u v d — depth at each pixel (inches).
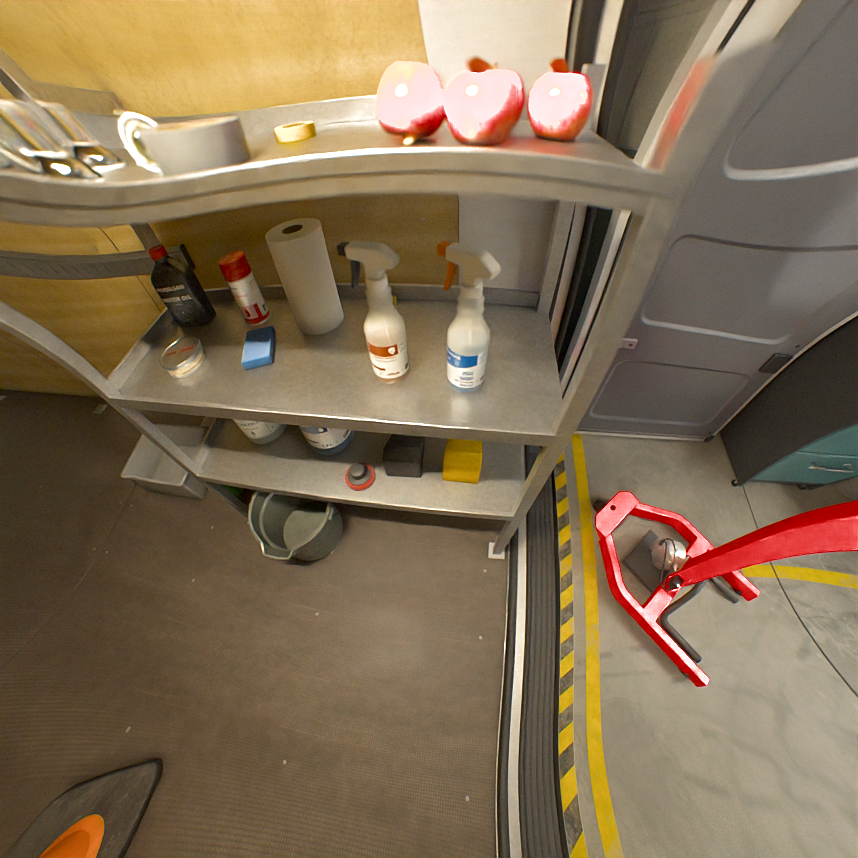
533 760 32.11
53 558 46.65
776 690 34.76
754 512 48.75
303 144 14.82
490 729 34.38
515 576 45.67
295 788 30.92
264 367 26.88
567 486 54.24
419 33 18.10
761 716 33.48
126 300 42.89
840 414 34.91
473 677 38.44
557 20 17.07
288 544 49.32
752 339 36.60
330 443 38.00
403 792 30.64
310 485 37.62
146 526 50.47
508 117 11.03
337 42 18.80
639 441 58.77
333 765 32.13
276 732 34.00
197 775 31.76
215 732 33.80
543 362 26.28
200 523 51.24
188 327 31.12
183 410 24.68
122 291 41.43
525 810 29.44
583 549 47.95
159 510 52.39
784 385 42.32
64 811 31.13
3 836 31.62
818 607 39.78
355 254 17.93
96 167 15.53
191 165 11.91
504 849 27.88
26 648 39.63
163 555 47.57
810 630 38.24
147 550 47.90
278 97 21.75
